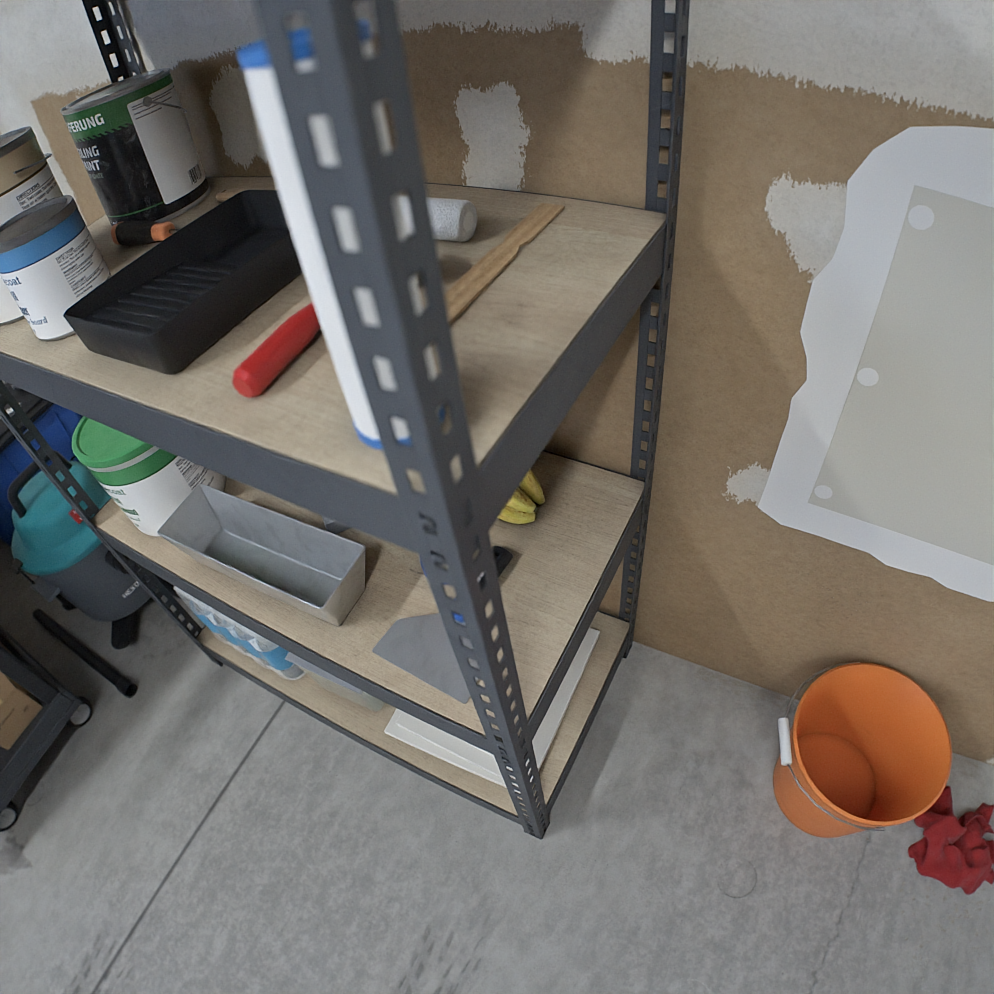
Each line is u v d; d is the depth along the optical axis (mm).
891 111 451
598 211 624
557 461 984
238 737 1253
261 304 547
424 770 1106
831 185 529
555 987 938
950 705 1029
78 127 605
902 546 820
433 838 1116
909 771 1005
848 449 749
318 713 1184
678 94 499
